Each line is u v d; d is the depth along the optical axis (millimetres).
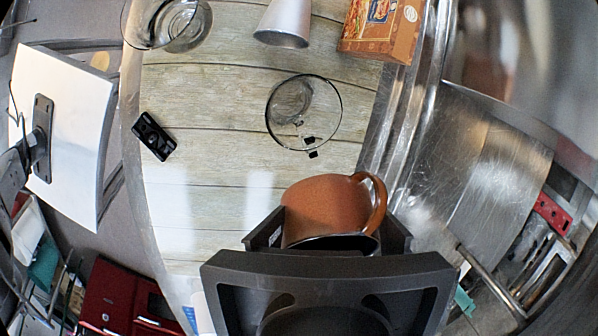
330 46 302
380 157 411
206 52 256
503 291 457
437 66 315
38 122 157
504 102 206
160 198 331
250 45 271
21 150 103
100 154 272
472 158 471
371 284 68
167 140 285
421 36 313
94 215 298
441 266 68
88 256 1168
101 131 248
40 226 624
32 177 186
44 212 818
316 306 71
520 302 1165
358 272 73
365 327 60
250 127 329
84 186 266
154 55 229
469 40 244
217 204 371
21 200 490
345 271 75
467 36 245
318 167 397
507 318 1513
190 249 399
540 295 1004
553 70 109
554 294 242
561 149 171
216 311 77
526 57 149
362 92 353
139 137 266
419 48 324
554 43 91
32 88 124
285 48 287
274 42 276
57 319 530
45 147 181
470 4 214
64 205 255
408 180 416
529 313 968
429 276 66
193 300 484
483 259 424
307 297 72
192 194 348
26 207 472
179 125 291
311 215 159
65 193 249
